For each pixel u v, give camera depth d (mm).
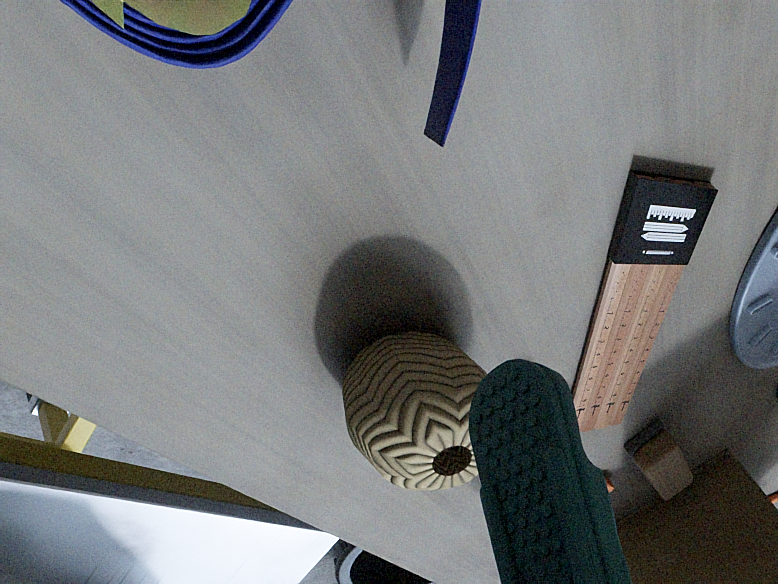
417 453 230
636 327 323
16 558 317
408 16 157
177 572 398
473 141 195
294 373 233
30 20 123
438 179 199
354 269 210
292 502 297
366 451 234
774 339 441
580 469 106
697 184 262
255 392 230
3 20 121
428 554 429
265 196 174
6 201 144
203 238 175
